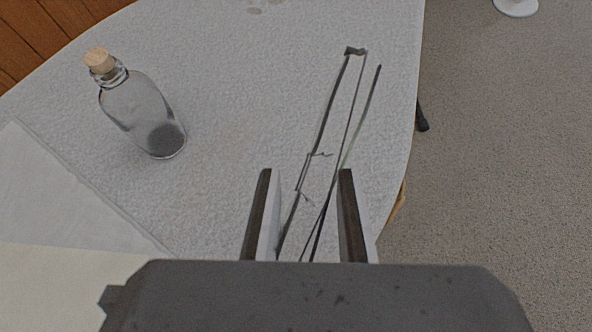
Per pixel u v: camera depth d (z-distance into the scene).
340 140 0.266
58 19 1.105
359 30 0.319
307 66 0.304
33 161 0.279
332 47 0.312
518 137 1.218
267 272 0.085
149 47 0.331
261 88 0.296
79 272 0.233
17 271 0.236
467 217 1.101
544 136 1.212
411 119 0.273
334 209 0.241
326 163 0.258
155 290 0.082
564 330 0.935
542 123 1.237
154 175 0.265
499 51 1.406
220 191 0.254
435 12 1.537
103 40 0.341
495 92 1.314
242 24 0.335
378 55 0.303
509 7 1.497
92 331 0.215
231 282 0.083
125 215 0.250
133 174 0.267
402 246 1.076
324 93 0.289
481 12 1.516
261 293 0.080
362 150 0.261
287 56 0.311
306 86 0.293
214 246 0.236
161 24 0.345
